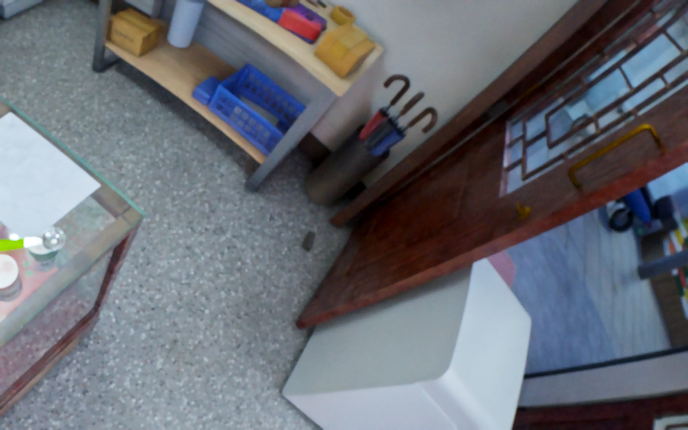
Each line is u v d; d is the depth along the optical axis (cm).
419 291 99.2
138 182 174.7
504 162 71.7
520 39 61.3
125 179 174.8
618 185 28.4
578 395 109.0
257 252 170.0
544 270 187.5
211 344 159.1
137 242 167.7
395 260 109.6
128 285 163.1
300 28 100.6
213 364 157.2
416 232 107.3
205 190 175.9
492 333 73.6
